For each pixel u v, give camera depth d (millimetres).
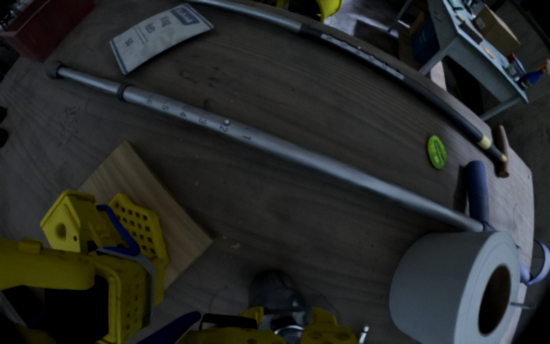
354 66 293
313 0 1142
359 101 271
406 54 1264
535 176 646
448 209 186
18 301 101
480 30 604
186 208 205
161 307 168
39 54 231
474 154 274
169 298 172
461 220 182
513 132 901
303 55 288
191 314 68
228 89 255
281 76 270
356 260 204
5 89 221
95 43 269
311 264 199
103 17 295
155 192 189
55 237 100
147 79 250
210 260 191
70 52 260
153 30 245
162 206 186
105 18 294
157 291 124
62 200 112
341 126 254
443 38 660
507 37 499
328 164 192
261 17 283
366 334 175
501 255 112
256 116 246
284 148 194
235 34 290
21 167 185
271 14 278
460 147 273
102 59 258
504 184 266
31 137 202
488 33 556
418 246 199
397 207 228
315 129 249
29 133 204
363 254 207
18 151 191
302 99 261
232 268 191
